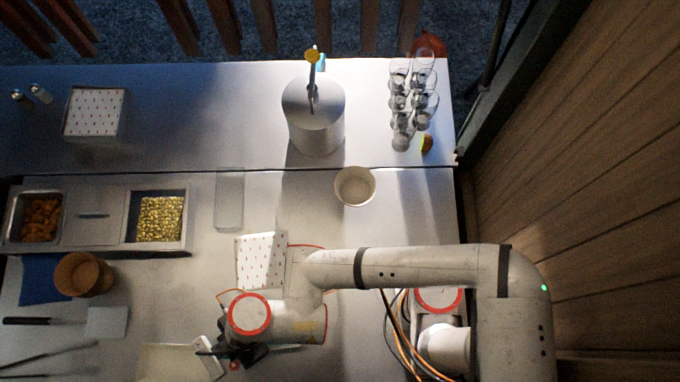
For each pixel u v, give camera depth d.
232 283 1.390
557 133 0.945
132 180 1.490
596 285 0.811
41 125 1.549
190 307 1.369
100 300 1.376
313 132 1.337
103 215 1.369
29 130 1.544
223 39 0.759
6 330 1.351
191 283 1.391
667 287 0.634
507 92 1.092
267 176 1.493
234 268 1.404
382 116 1.557
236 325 0.864
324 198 1.471
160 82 1.598
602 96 0.781
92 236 1.350
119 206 1.377
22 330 1.351
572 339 0.900
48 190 1.397
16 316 1.363
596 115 0.800
